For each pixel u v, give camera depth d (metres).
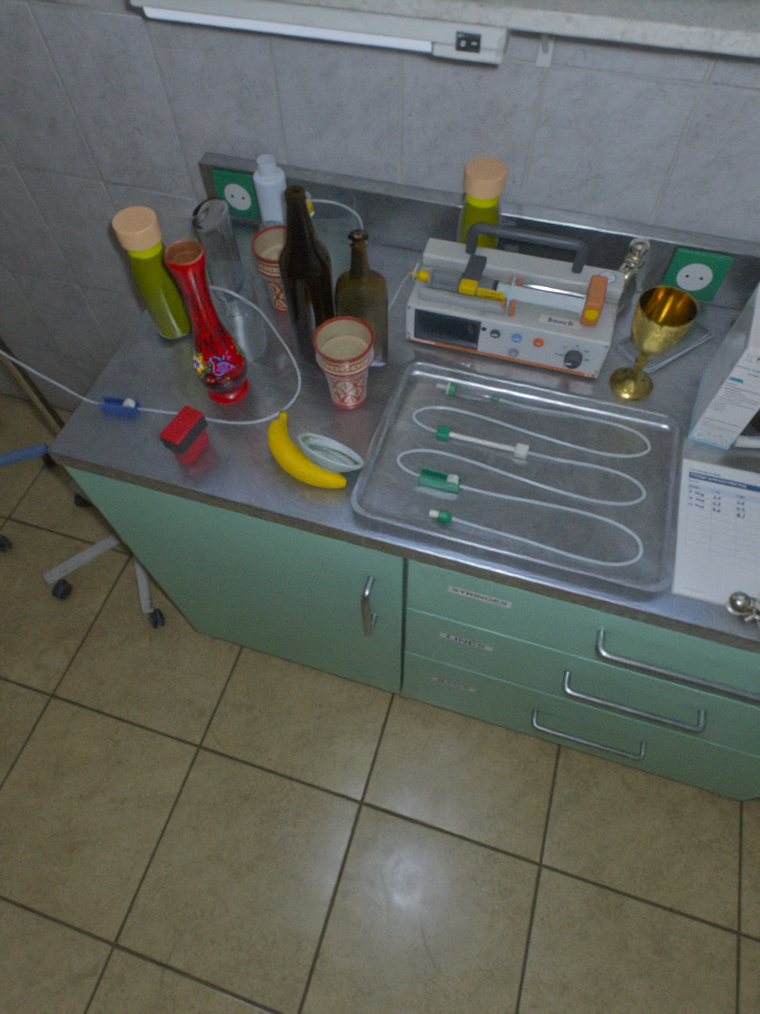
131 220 0.868
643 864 1.405
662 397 0.936
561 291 0.930
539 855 1.420
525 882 1.394
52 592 1.735
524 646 0.996
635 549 0.807
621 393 0.934
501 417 0.921
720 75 0.799
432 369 0.955
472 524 0.832
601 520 0.830
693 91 0.822
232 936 1.358
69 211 1.344
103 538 1.864
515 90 0.885
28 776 1.533
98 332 1.684
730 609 0.748
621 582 0.764
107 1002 1.305
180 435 0.840
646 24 0.575
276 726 1.577
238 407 0.947
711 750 1.143
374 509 0.847
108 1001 1.306
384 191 1.045
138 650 1.687
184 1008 1.297
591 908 1.366
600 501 0.844
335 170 1.073
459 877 1.402
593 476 0.865
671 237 0.967
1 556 1.842
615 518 0.831
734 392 0.802
